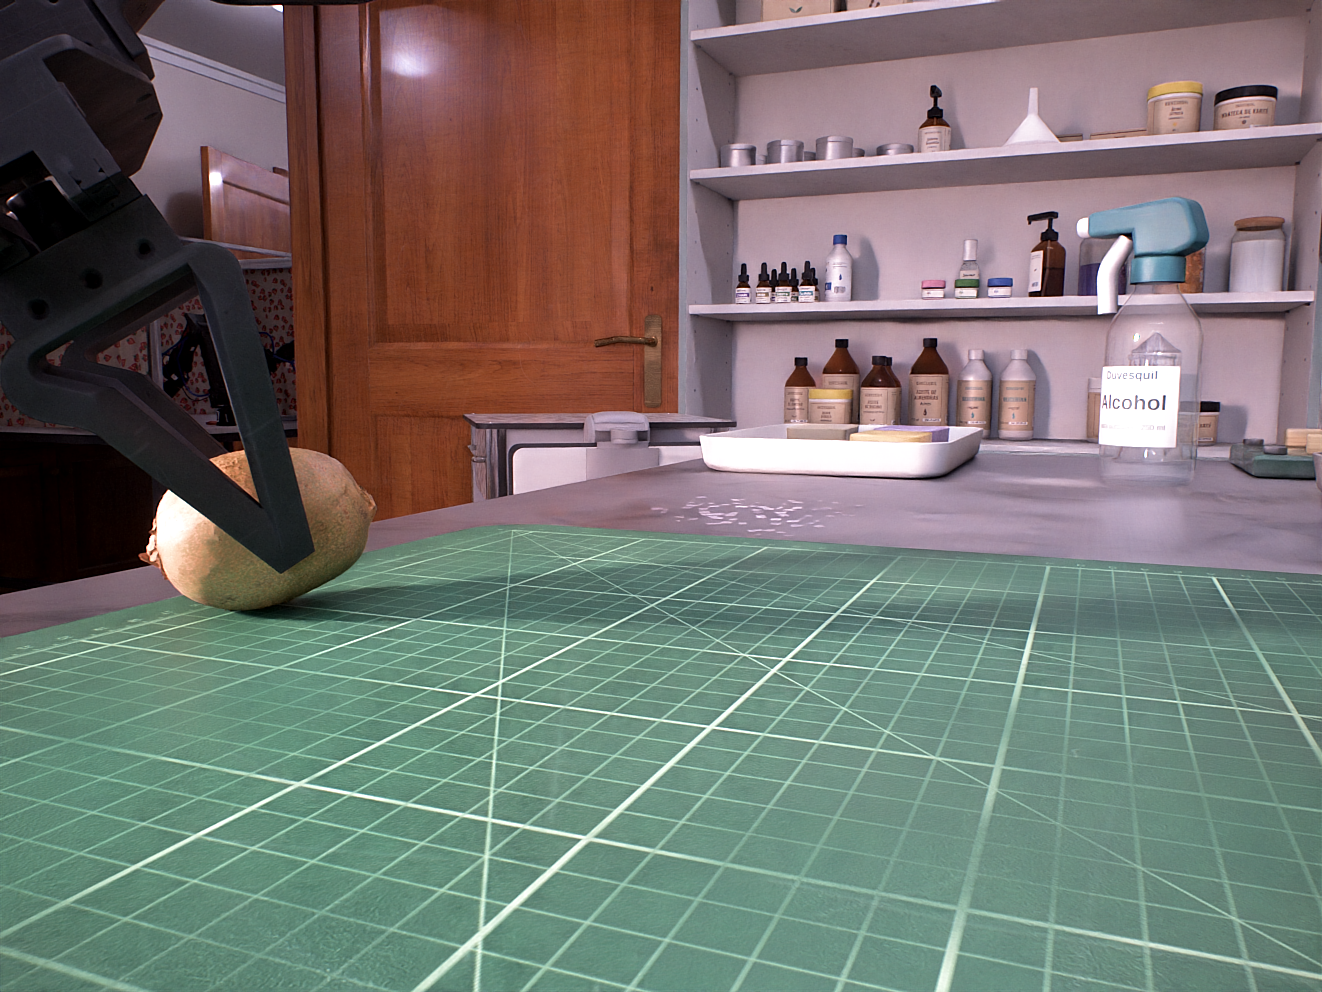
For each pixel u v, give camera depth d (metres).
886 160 2.051
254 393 0.237
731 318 2.402
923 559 0.367
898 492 0.613
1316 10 1.916
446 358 2.583
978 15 2.020
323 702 0.202
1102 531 0.458
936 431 0.844
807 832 0.145
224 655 0.236
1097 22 2.056
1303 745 0.181
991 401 2.225
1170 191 2.128
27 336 0.213
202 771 0.167
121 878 0.131
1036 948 0.116
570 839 0.143
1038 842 0.143
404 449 2.662
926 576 0.335
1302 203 1.955
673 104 2.293
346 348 2.693
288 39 2.718
